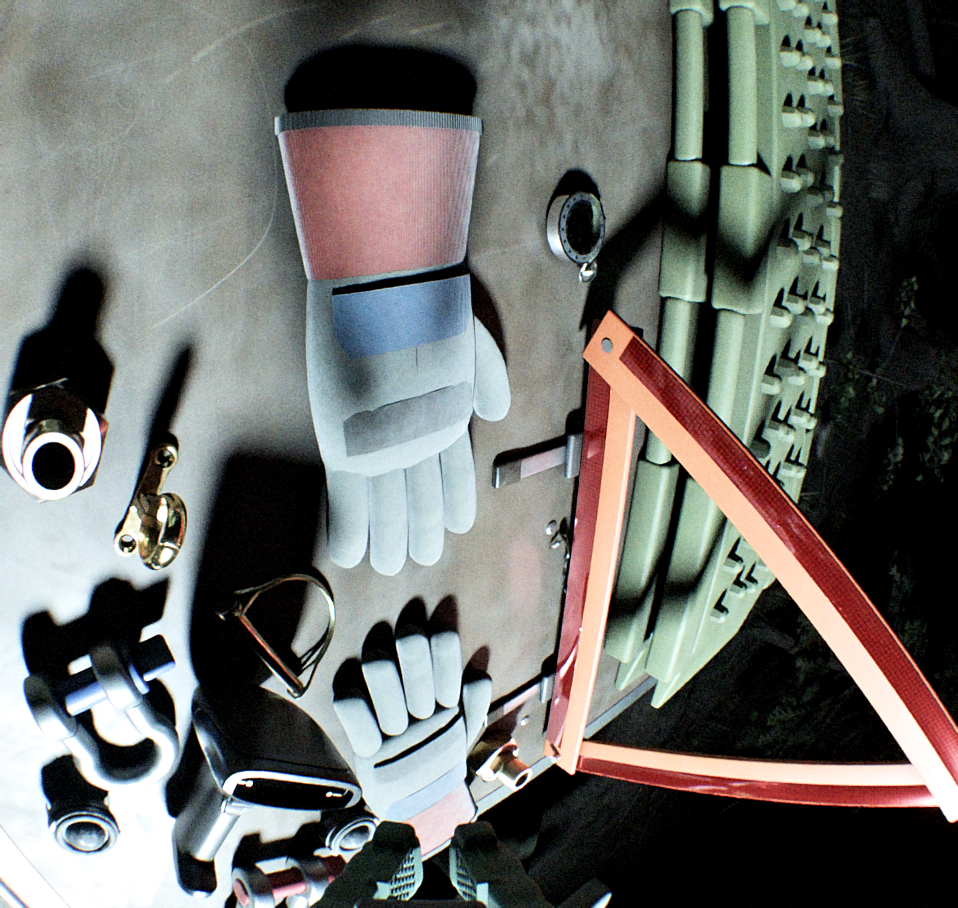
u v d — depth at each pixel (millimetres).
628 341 369
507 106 311
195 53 191
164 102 191
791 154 415
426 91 274
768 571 674
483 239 331
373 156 234
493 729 496
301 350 277
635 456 515
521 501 423
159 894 289
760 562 621
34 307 183
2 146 149
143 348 223
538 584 470
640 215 425
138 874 275
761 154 401
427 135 247
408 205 255
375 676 349
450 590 400
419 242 267
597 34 339
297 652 326
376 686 352
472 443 374
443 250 279
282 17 209
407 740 376
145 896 281
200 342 241
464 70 284
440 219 271
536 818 1884
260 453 278
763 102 384
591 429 418
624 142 389
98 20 154
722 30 386
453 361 302
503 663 472
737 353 428
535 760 576
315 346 258
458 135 260
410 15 250
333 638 342
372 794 373
